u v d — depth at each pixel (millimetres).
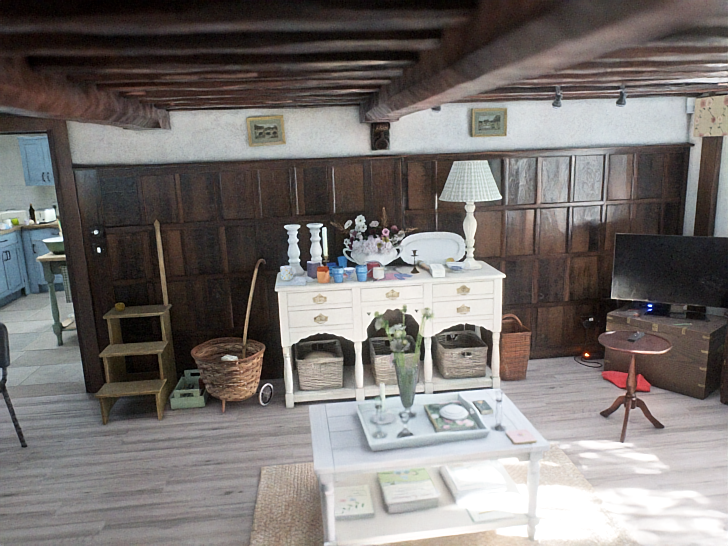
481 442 2465
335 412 2795
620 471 3089
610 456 3238
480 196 3881
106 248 4161
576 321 4690
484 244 4478
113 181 4079
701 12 840
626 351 3269
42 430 3798
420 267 4220
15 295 7424
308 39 1694
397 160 4252
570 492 2898
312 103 3750
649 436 3439
